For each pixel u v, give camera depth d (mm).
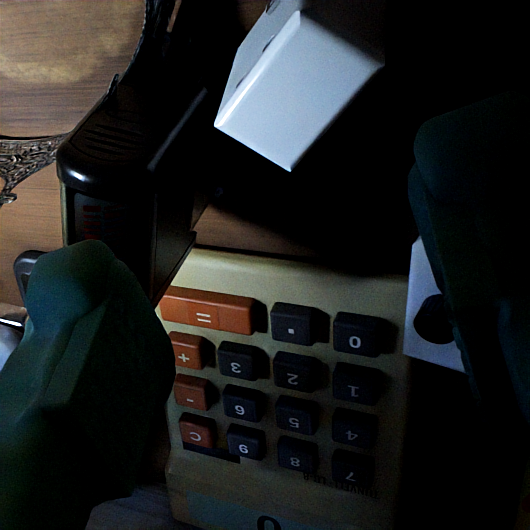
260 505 388
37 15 294
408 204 272
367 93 253
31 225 376
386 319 293
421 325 243
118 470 126
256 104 208
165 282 271
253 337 333
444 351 257
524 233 97
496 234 98
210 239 327
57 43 298
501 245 97
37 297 140
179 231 266
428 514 378
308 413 337
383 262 293
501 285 92
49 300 139
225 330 330
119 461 126
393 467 341
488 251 97
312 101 203
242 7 254
